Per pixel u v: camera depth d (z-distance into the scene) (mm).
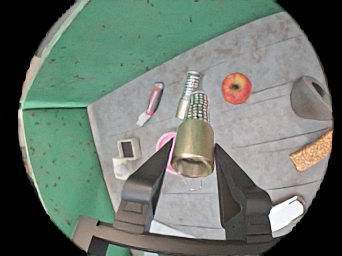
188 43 335
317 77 244
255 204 82
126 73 408
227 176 114
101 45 255
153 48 319
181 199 426
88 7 162
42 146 418
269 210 81
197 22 264
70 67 288
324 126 248
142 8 198
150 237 74
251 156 327
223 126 351
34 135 401
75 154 516
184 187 420
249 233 74
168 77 405
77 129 548
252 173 329
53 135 460
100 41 243
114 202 592
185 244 70
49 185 404
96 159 590
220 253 67
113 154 555
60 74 299
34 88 305
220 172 131
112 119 537
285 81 279
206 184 387
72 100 481
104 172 599
